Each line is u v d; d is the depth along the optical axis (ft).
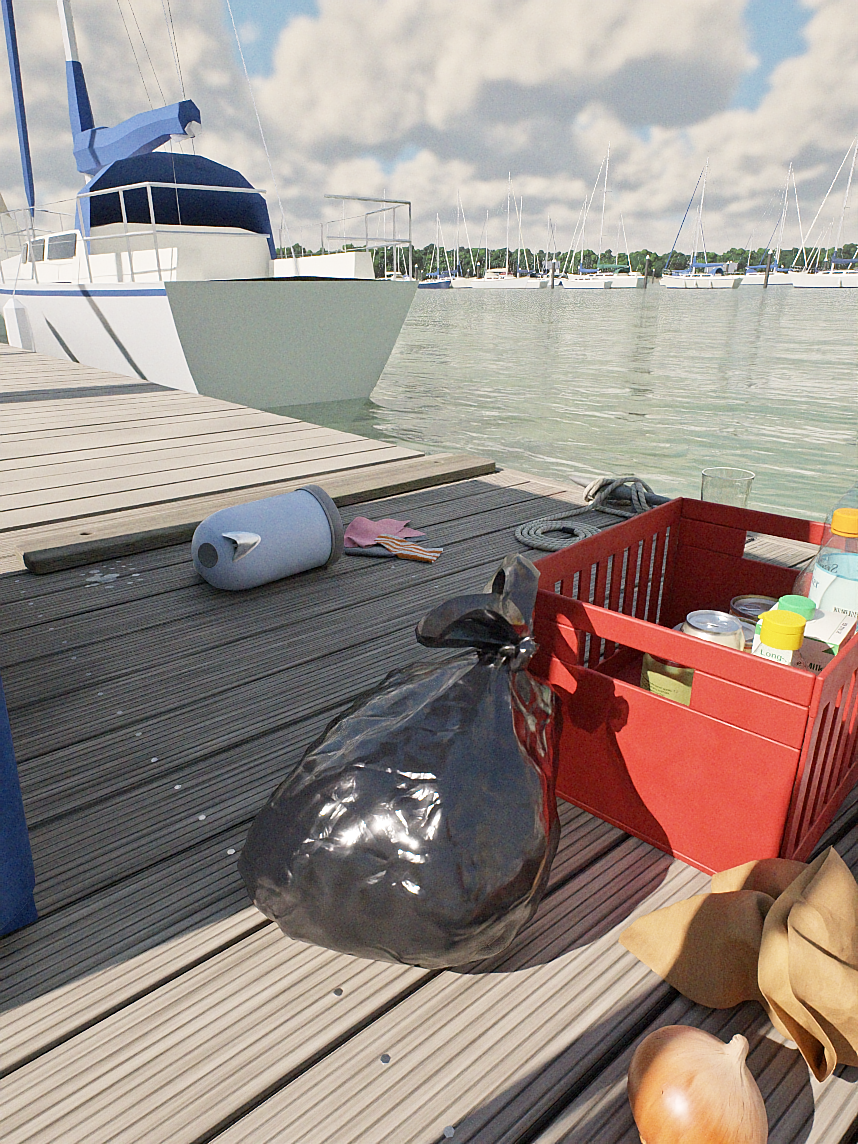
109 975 1.866
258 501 4.173
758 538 4.988
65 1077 1.631
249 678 3.257
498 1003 1.784
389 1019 1.748
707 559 3.262
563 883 2.181
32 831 2.359
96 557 4.598
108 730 2.900
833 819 2.384
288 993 1.813
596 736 2.299
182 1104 1.574
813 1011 1.585
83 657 3.450
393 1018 1.750
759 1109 1.382
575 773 2.401
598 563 2.856
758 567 3.118
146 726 2.908
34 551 4.527
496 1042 1.694
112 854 2.260
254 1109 1.567
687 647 1.998
